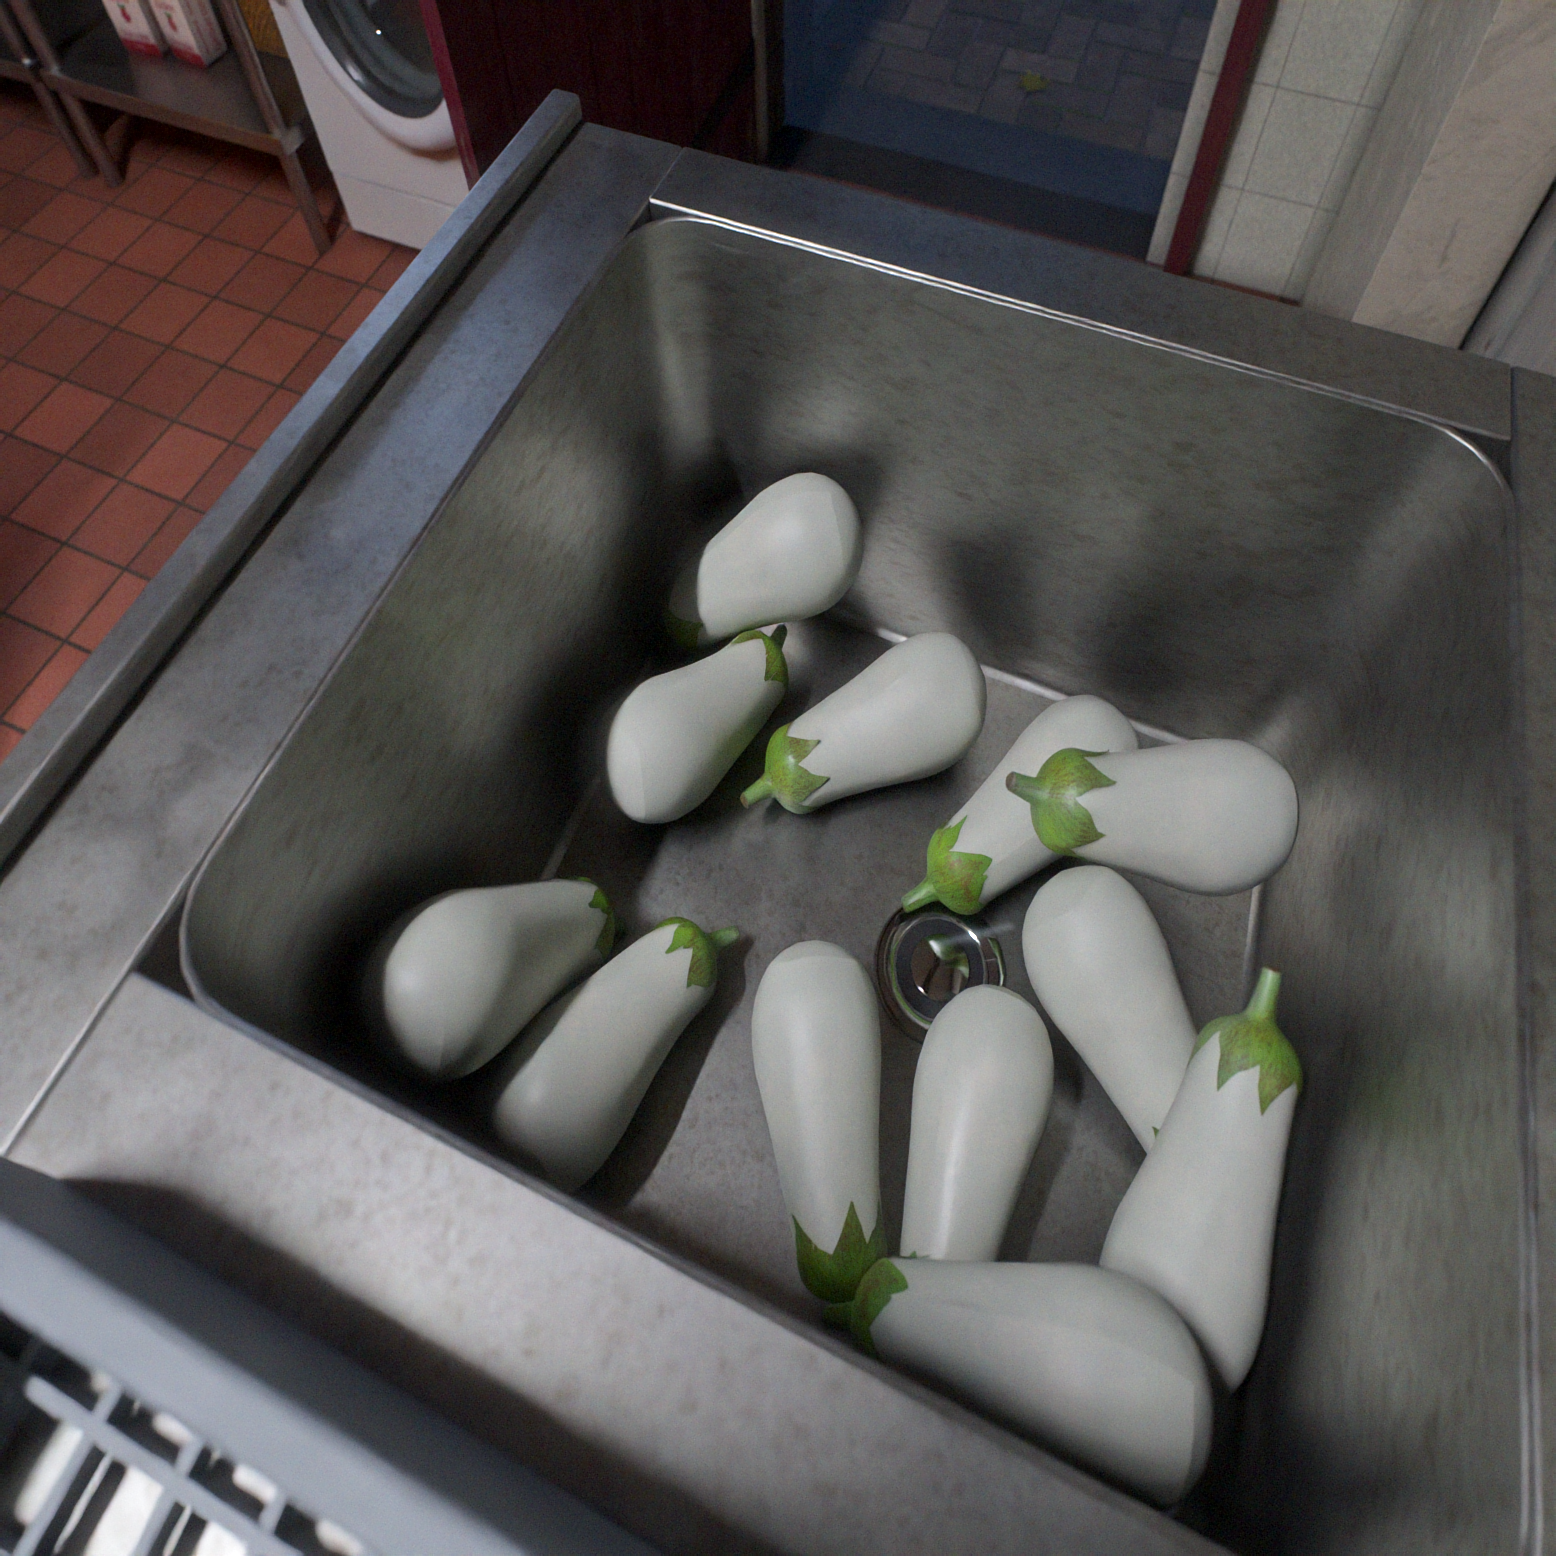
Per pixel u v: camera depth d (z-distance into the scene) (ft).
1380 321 4.569
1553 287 3.833
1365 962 1.374
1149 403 1.569
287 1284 0.904
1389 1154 1.172
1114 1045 1.545
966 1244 1.430
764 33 6.397
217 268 6.458
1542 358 3.764
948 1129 1.477
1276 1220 1.351
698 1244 1.610
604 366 1.680
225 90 6.196
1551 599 1.252
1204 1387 1.124
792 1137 1.507
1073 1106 1.703
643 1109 1.713
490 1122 1.502
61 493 5.513
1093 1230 1.609
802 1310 1.562
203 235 6.632
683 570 2.010
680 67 5.297
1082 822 1.581
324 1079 0.992
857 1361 0.870
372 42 5.502
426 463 1.400
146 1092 0.989
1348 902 1.485
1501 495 1.353
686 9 5.208
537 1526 0.604
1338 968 1.455
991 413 1.701
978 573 1.966
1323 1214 1.290
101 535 5.357
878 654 2.165
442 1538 0.531
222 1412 0.560
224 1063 1.001
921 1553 0.802
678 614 2.014
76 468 5.604
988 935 1.847
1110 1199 1.631
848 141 7.036
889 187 6.762
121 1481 0.835
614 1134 1.551
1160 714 2.026
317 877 1.292
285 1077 0.993
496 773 1.661
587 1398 0.857
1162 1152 1.400
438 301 1.561
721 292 1.758
